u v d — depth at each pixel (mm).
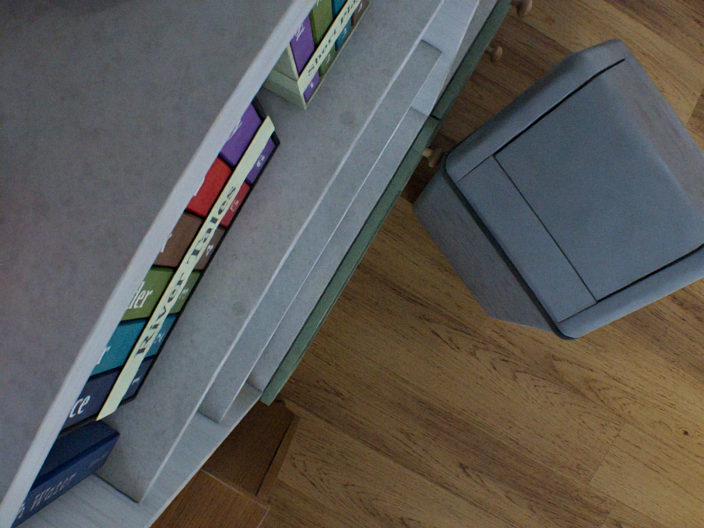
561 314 998
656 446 1634
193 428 696
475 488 1634
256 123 388
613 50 949
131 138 170
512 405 1645
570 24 1698
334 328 1660
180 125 170
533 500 1630
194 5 172
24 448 166
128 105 171
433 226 1511
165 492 506
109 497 443
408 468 1639
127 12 172
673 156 872
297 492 1638
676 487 1626
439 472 1637
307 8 185
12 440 166
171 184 170
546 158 910
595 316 961
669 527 1620
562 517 1626
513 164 947
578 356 1650
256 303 468
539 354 1651
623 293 916
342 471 1640
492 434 1641
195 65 171
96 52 172
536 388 1647
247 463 981
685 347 1647
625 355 1648
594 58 852
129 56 172
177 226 350
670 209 824
